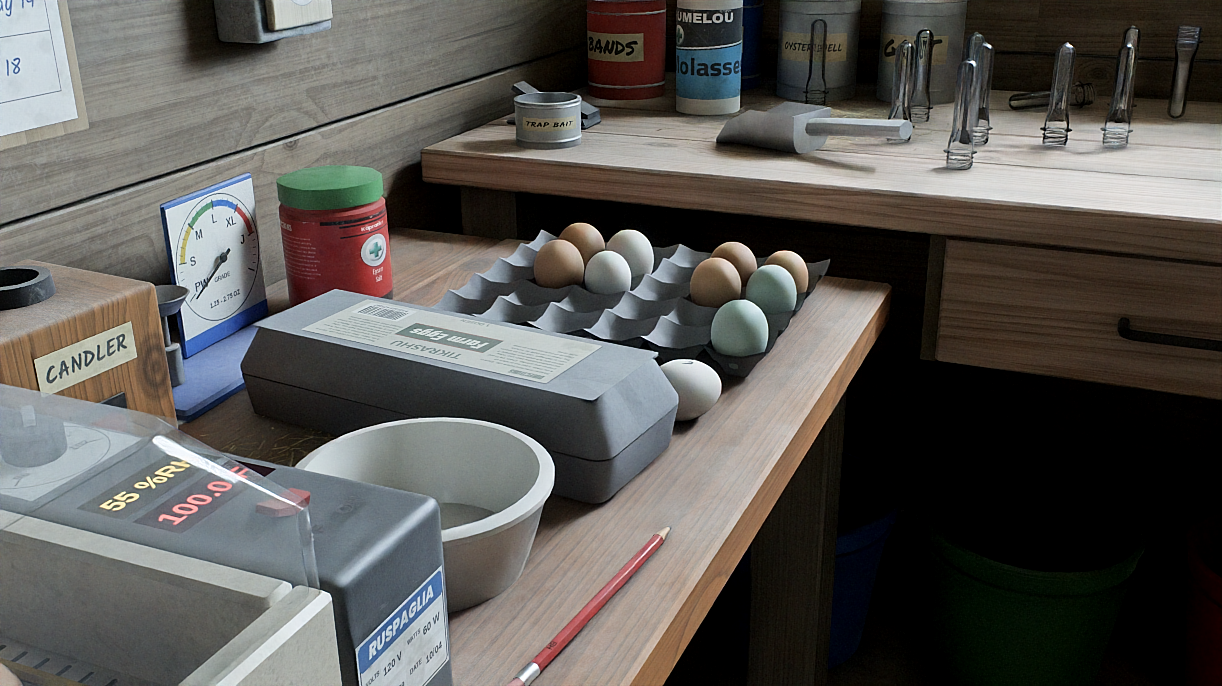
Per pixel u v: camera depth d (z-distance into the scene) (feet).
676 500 2.435
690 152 4.210
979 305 3.744
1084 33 5.106
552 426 2.382
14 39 2.593
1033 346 3.722
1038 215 3.534
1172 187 3.688
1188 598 4.678
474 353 2.568
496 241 4.156
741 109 4.943
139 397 2.485
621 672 1.917
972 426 5.940
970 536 5.233
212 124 3.422
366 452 2.335
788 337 3.269
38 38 2.649
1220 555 4.900
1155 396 5.524
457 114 4.653
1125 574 4.546
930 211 3.656
